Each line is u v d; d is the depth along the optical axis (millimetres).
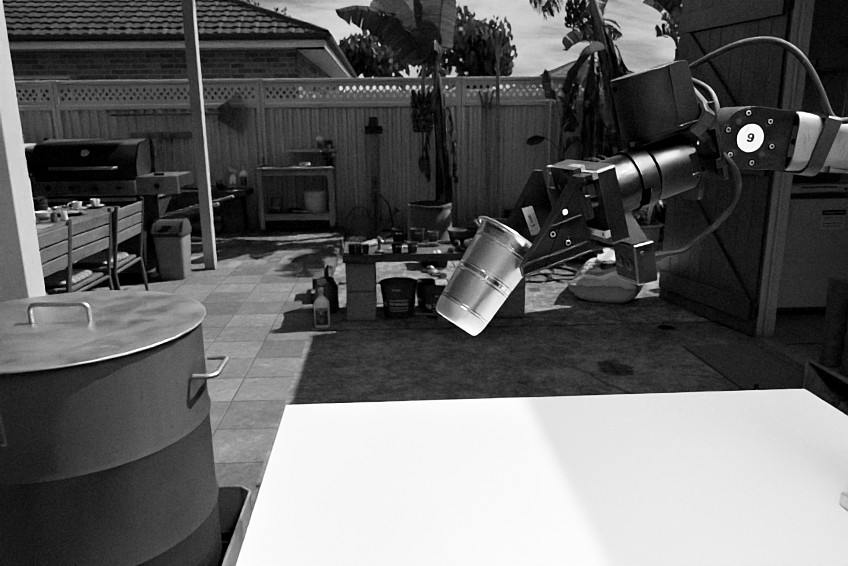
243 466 2631
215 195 7959
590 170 631
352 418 1176
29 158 7672
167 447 1370
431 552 809
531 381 3446
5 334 1367
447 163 8164
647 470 991
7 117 1703
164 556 1402
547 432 1115
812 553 798
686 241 4600
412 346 4000
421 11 7505
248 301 5046
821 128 660
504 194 8589
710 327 4288
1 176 1710
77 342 1315
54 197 5662
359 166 8459
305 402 3223
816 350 3845
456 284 651
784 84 3733
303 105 8219
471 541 830
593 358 3763
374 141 8211
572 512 888
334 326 4407
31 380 1195
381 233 8437
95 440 1263
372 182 8329
